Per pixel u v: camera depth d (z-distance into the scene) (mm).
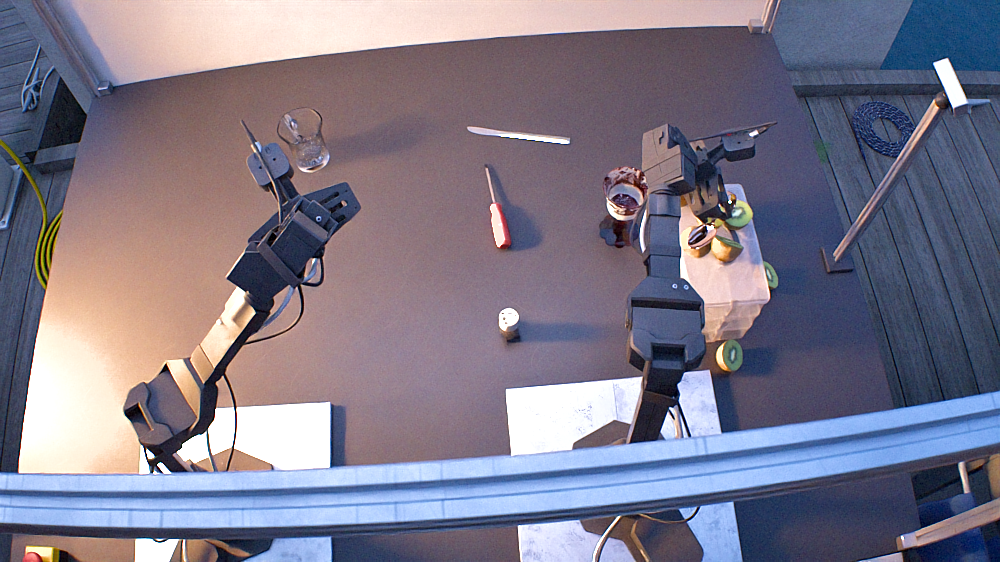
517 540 1262
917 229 2386
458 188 1593
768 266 1447
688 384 1359
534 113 1677
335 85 1743
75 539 1274
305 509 346
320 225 898
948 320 2228
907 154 1136
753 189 1564
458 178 1605
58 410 1396
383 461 1335
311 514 345
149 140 1701
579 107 1680
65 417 1389
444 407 1377
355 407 1383
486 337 1437
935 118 1052
